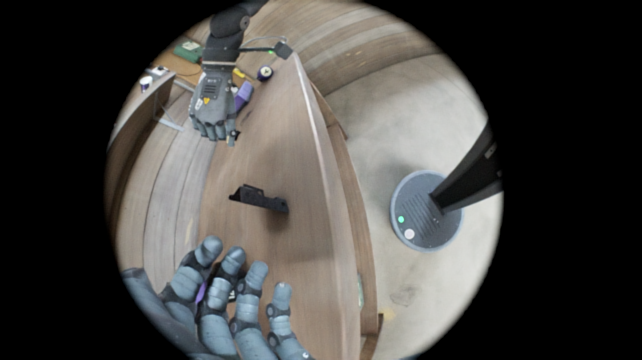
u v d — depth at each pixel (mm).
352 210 691
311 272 90
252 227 154
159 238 287
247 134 266
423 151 659
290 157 141
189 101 482
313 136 127
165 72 267
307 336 71
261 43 720
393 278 606
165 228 321
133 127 171
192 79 470
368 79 1077
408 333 356
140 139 253
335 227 92
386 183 809
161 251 277
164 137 364
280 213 128
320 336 65
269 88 298
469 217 370
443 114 541
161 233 300
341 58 939
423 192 485
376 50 761
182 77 405
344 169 785
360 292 489
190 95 485
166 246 302
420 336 282
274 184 146
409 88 750
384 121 895
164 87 244
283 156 149
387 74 920
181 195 423
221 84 134
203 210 403
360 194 684
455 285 305
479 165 112
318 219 100
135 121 168
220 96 145
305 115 146
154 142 319
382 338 447
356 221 661
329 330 64
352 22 494
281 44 108
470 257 295
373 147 925
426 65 582
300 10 406
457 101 421
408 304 470
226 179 274
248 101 391
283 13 427
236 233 180
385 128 881
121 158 154
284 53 123
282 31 627
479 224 301
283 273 106
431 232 416
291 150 143
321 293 80
